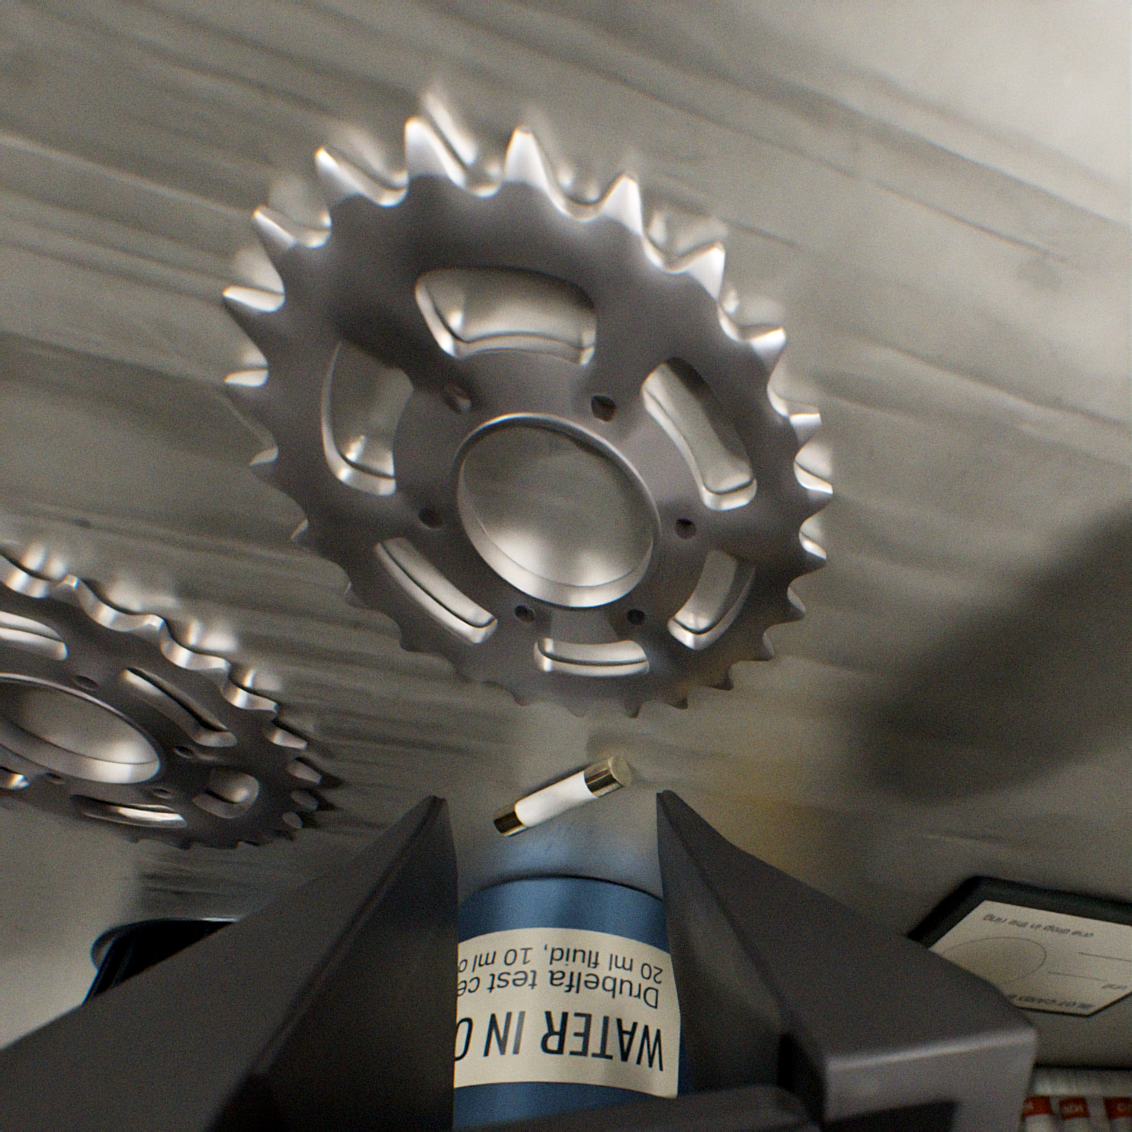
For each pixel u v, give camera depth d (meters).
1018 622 0.117
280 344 0.076
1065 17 0.062
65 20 0.060
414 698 0.125
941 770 0.148
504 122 0.066
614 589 0.106
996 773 0.149
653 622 0.108
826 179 0.070
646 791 0.149
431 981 0.096
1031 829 0.167
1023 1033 0.063
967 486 0.097
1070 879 0.188
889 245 0.075
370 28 0.061
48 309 0.076
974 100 0.066
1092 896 0.196
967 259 0.076
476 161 0.068
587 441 0.085
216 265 0.074
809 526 0.101
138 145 0.066
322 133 0.066
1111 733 0.140
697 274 0.073
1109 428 0.091
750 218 0.072
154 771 0.132
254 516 0.096
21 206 0.069
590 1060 0.153
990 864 0.180
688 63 0.063
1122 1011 0.275
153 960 0.181
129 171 0.067
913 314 0.080
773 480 0.091
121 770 0.134
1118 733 0.140
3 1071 0.050
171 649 0.111
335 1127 0.064
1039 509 0.100
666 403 0.086
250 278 0.075
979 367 0.085
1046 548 0.105
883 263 0.076
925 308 0.079
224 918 0.184
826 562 0.106
